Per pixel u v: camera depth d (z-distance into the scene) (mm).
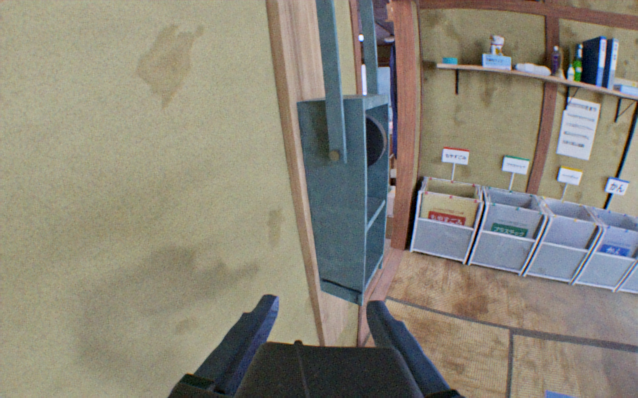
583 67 738
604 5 484
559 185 1173
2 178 68
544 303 1021
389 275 1576
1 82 56
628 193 795
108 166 144
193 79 195
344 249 385
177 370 214
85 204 130
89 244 134
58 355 96
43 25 67
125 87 141
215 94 222
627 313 628
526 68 913
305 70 311
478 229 1489
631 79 557
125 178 159
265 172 313
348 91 487
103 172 141
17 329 71
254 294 331
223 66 220
